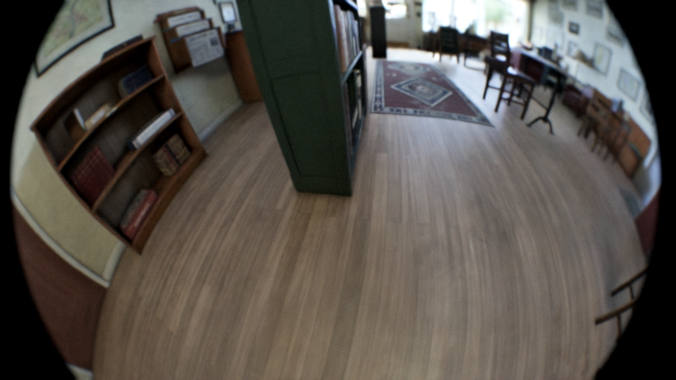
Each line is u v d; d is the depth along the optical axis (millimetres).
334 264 629
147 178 941
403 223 706
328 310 515
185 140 1187
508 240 545
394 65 2538
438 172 868
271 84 509
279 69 464
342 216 768
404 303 497
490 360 263
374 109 1401
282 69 463
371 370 357
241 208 861
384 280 564
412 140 1074
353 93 922
